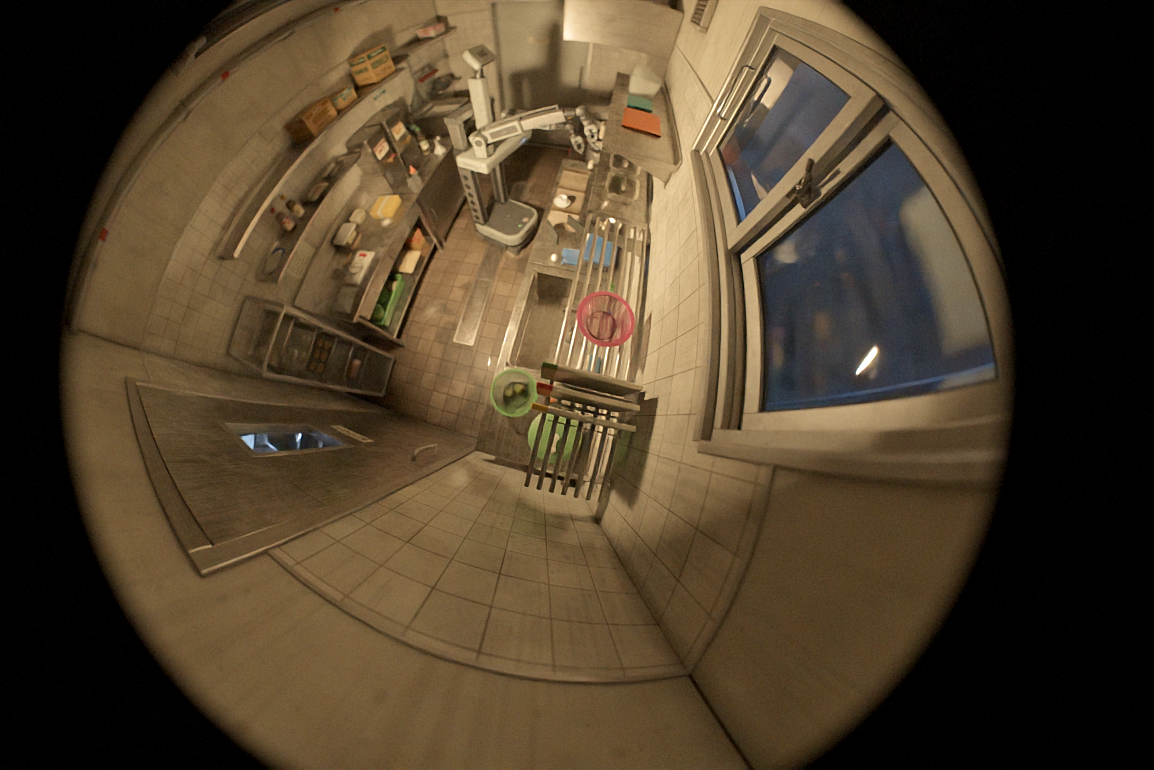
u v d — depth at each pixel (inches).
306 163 38.63
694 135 20.89
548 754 2.65
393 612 8.77
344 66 27.87
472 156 53.17
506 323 89.74
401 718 3.08
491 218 86.92
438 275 93.85
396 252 66.95
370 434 43.69
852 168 4.54
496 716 4.37
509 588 14.15
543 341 66.35
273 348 40.18
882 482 3.09
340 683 3.41
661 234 32.03
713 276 17.89
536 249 60.19
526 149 108.89
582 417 24.06
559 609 12.69
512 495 35.34
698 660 6.60
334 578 9.08
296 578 7.45
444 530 19.96
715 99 14.33
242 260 33.03
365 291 58.83
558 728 4.00
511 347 55.54
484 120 47.22
